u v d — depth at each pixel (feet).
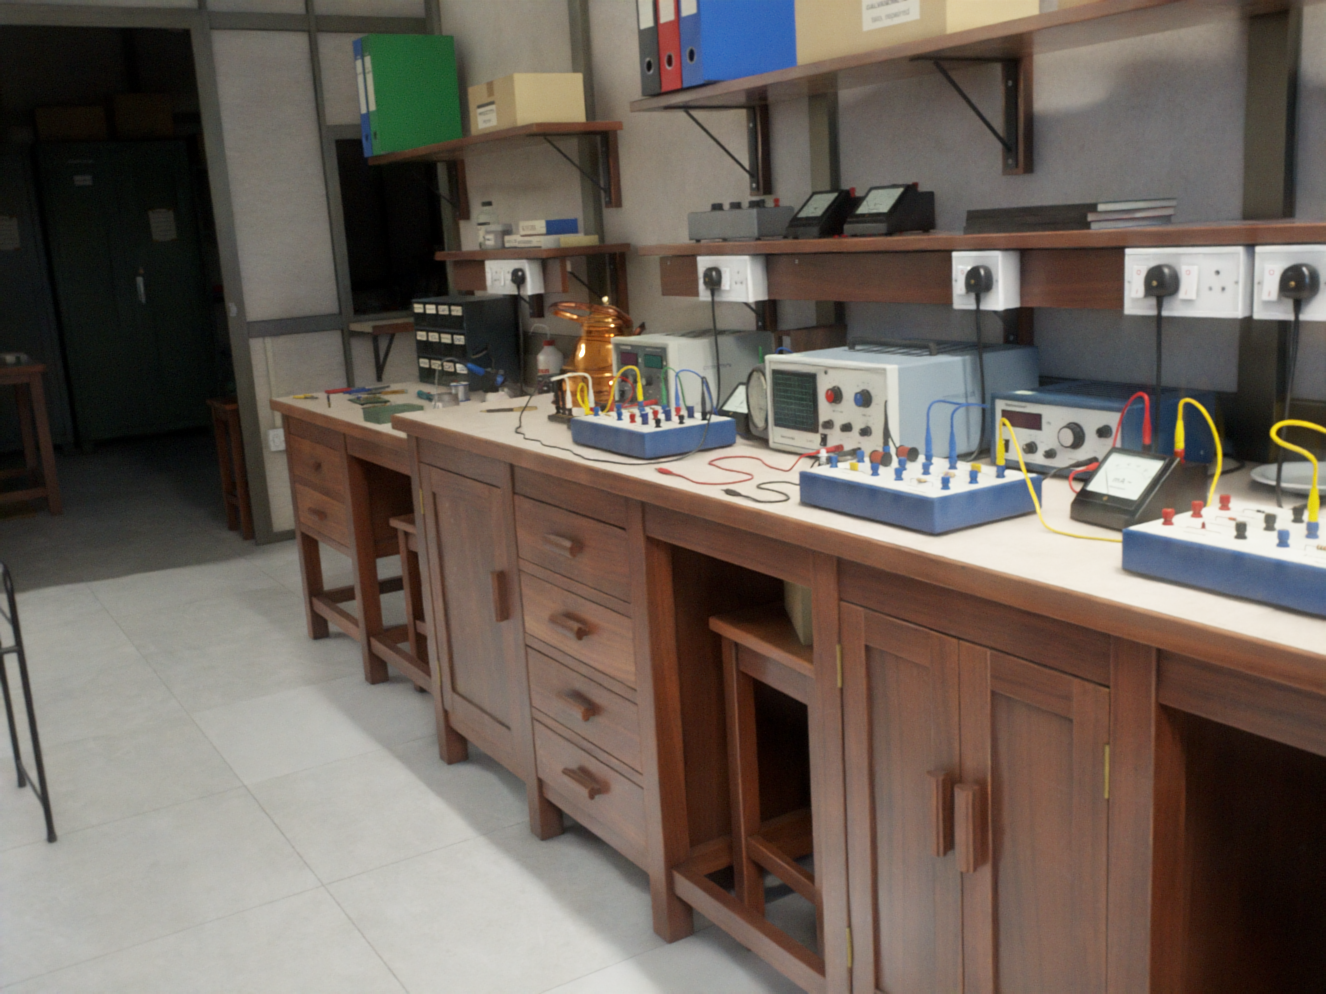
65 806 9.972
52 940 8.024
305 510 13.224
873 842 5.775
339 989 7.308
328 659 13.092
